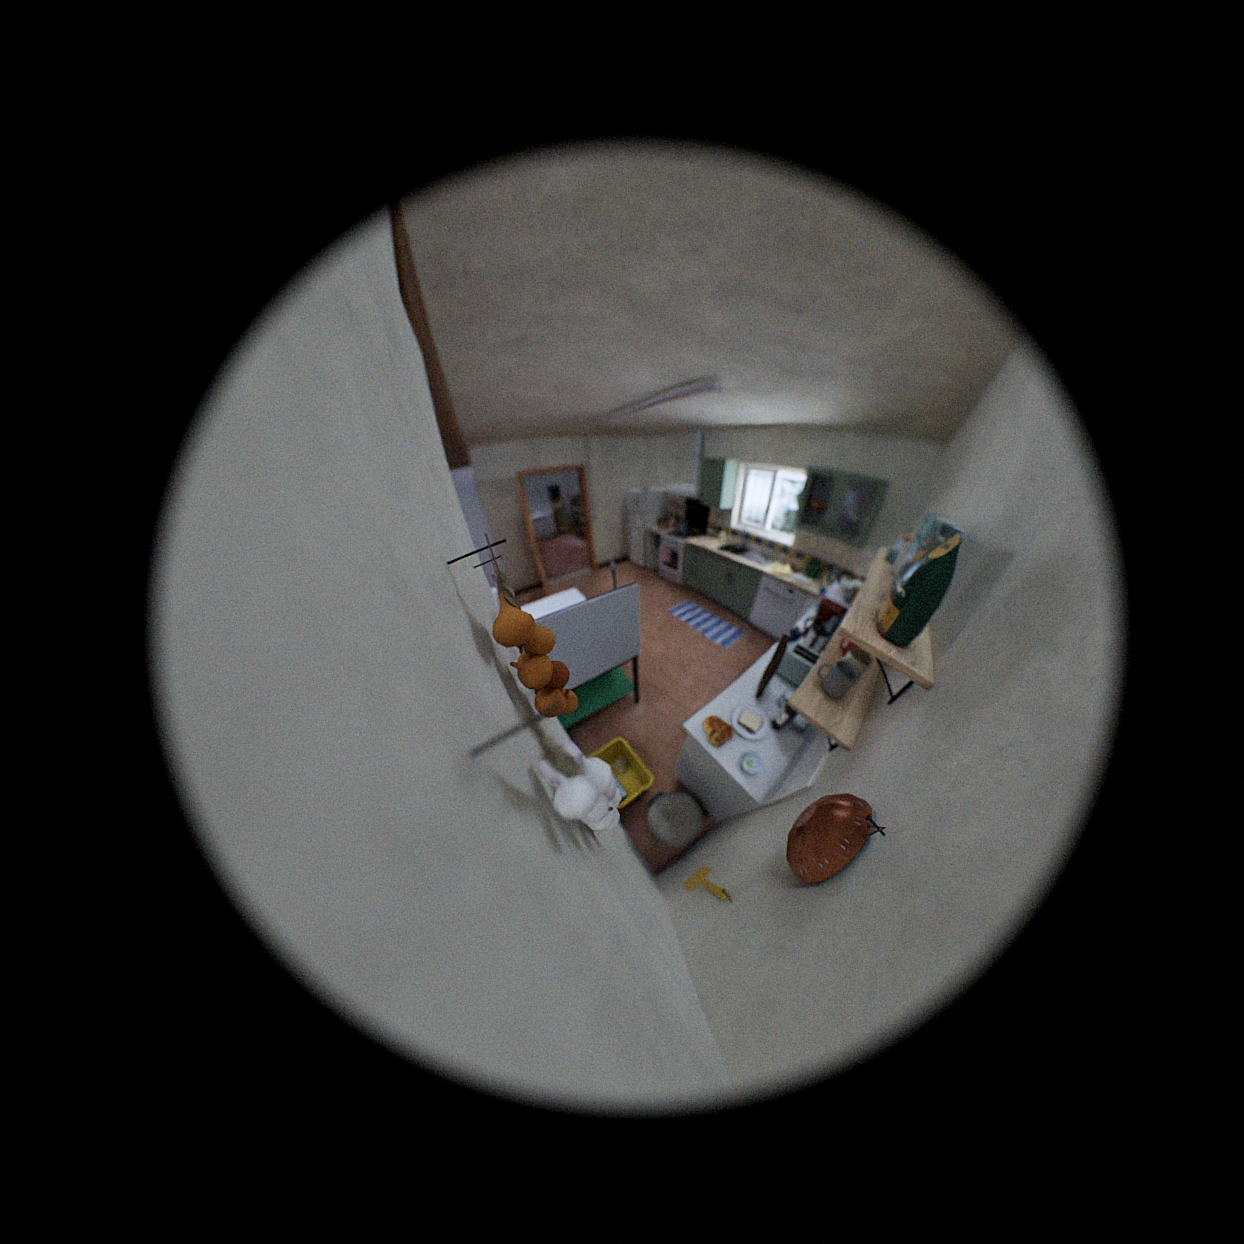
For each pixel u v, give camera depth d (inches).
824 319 13.46
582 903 4.36
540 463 116.49
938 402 18.21
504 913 2.03
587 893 5.14
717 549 117.66
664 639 112.38
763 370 31.98
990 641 5.72
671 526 160.60
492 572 122.08
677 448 129.44
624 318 19.70
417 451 7.20
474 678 7.44
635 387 48.38
